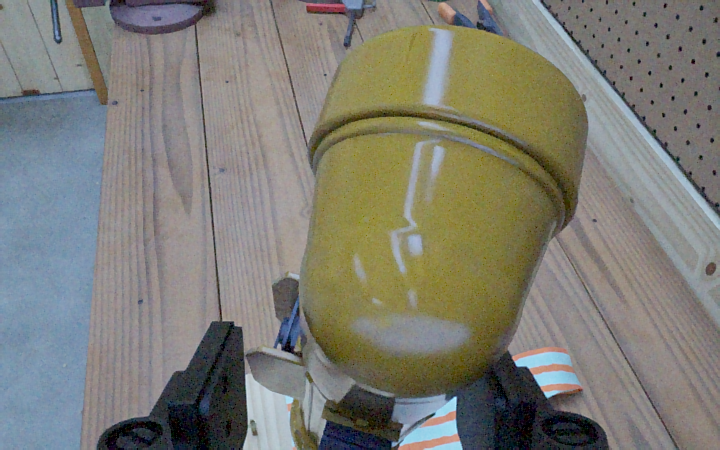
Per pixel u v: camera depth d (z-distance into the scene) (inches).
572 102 3.94
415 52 3.81
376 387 3.73
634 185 30.82
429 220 3.48
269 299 26.64
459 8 44.25
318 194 4.06
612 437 23.02
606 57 32.03
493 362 3.74
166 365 24.34
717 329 26.45
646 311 26.95
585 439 3.96
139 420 4.21
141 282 27.00
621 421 23.46
